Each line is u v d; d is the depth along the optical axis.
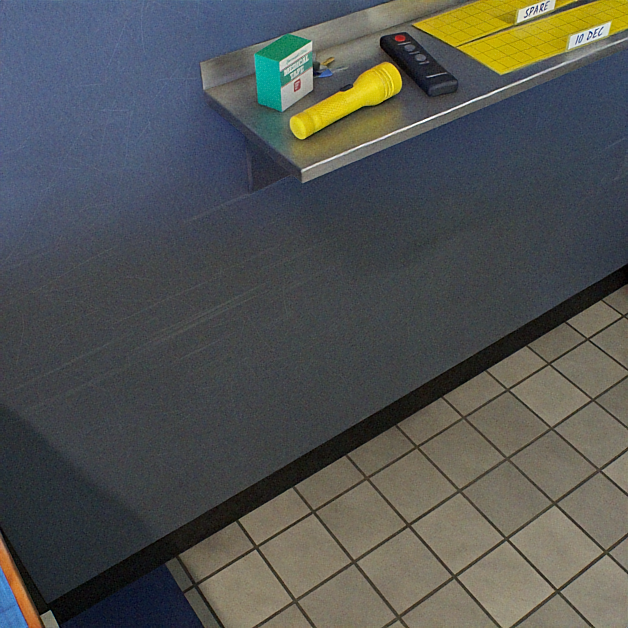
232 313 1.369
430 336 1.822
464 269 1.738
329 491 1.842
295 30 1.098
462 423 1.977
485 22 1.195
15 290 1.075
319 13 1.105
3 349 1.121
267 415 1.617
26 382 1.183
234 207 1.226
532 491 1.833
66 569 1.519
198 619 1.625
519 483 1.849
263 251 1.323
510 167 1.611
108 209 1.089
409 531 1.764
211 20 1.011
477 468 1.881
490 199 1.637
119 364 1.278
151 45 0.982
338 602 1.648
